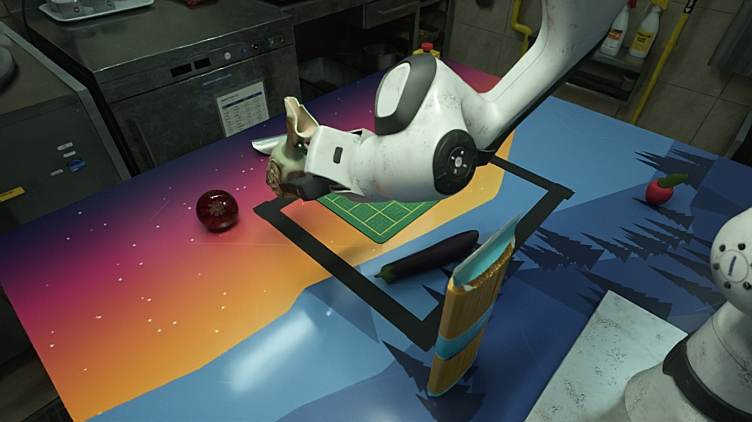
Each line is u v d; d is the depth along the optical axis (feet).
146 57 4.351
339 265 2.600
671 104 7.357
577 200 3.131
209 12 5.428
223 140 3.603
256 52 5.292
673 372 1.705
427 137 1.421
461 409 1.970
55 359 2.101
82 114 3.867
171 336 2.211
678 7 6.625
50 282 2.449
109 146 4.180
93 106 3.904
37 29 4.821
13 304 2.332
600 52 7.120
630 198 3.165
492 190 3.193
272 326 2.271
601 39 1.469
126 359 2.110
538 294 2.477
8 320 4.244
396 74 1.597
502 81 1.745
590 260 2.688
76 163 4.002
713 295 2.507
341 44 9.304
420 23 9.510
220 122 5.369
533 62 1.618
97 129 4.023
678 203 3.136
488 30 8.936
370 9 6.884
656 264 2.678
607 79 7.798
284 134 3.493
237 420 1.907
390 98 1.560
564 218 2.979
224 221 2.692
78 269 2.525
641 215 3.025
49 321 2.259
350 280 2.516
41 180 3.871
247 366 2.099
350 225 2.868
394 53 8.304
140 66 4.348
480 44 9.225
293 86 6.003
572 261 2.678
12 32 4.732
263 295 2.420
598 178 3.341
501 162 3.468
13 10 5.239
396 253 2.689
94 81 4.157
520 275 2.581
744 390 1.454
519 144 3.680
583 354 2.155
